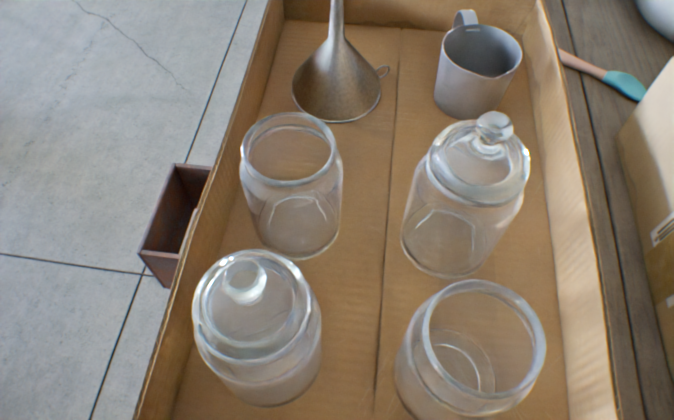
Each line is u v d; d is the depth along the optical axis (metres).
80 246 1.340
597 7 0.614
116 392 1.125
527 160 0.467
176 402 0.352
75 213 1.400
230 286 0.401
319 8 0.574
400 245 0.419
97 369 1.155
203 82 1.686
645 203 0.419
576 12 0.608
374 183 0.456
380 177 0.459
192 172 0.492
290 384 0.358
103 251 1.330
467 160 0.468
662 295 0.378
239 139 0.444
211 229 0.393
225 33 1.829
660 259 0.386
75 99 1.654
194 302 0.372
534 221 0.429
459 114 0.489
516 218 0.432
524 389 0.351
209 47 1.787
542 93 0.481
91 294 1.261
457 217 0.434
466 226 0.428
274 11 0.531
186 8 1.920
